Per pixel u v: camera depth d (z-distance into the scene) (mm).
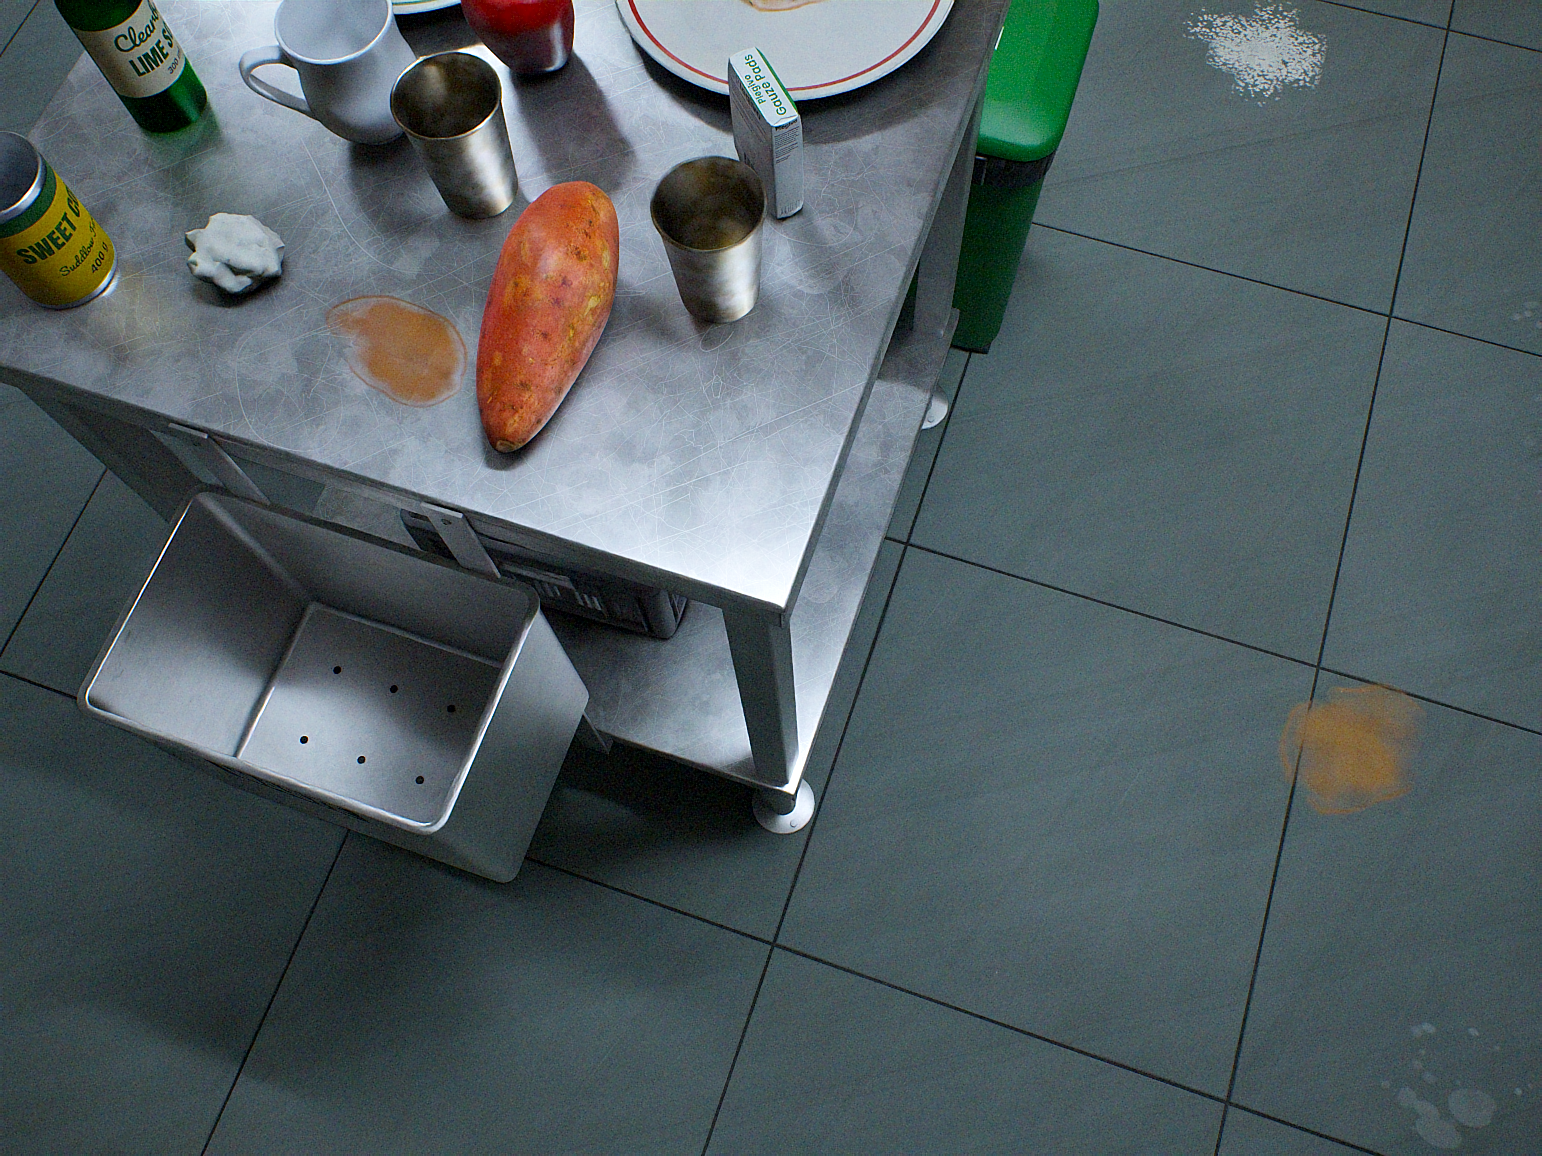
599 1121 1582
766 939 1654
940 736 1740
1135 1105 1569
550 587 1525
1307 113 2086
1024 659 1775
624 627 1558
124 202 1026
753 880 1681
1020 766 1722
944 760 1728
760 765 1457
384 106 980
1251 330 1947
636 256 992
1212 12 2167
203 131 1049
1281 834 1680
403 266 996
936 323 1678
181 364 971
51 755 1771
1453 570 1800
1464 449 1865
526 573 1488
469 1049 1617
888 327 971
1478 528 1821
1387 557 1810
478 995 1640
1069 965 1629
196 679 1148
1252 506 1845
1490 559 1804
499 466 932
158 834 1727
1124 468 1872
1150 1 2179
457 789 971
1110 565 1820
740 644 1069
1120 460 1877
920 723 1747
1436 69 2110
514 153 1031
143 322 985
